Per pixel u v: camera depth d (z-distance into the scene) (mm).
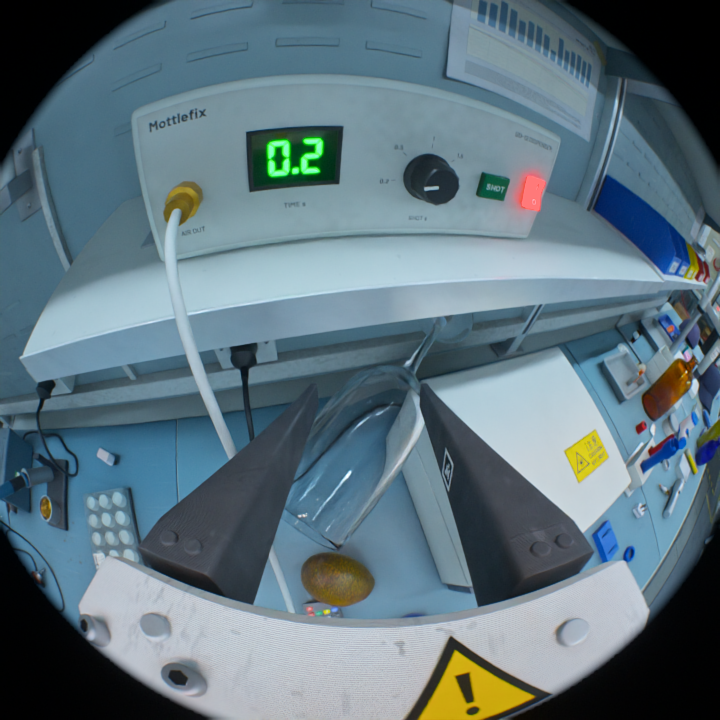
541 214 214
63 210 146
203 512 55
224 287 104
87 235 183
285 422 112
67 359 81
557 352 346
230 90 65
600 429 266
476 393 293
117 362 95
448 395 289
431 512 307
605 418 475
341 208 118
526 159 112
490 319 493
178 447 382
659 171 264
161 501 319
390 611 261
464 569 229
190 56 105
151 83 109
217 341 106
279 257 119
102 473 315
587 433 263
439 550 290
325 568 245
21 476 159
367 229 130
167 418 413
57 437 320
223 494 63
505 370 317
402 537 337
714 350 305
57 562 153
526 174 120
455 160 110
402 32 133
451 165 111
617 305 622
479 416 275
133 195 183
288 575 287
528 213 142
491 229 146
